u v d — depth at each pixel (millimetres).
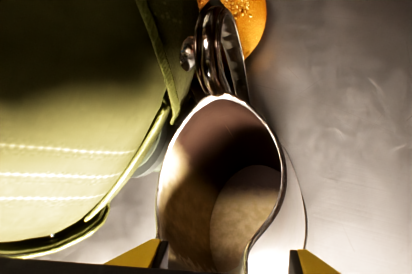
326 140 284
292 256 142
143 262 130
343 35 302
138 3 194
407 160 270
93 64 194
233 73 243
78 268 84
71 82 192
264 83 304
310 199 275
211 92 202
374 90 287
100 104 204
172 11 207
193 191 258
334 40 303
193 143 238
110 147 221
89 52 192
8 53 174
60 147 207
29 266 84
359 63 294
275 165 279
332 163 279
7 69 177
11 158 198
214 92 201
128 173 242
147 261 131
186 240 244
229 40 228
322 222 270
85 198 239
